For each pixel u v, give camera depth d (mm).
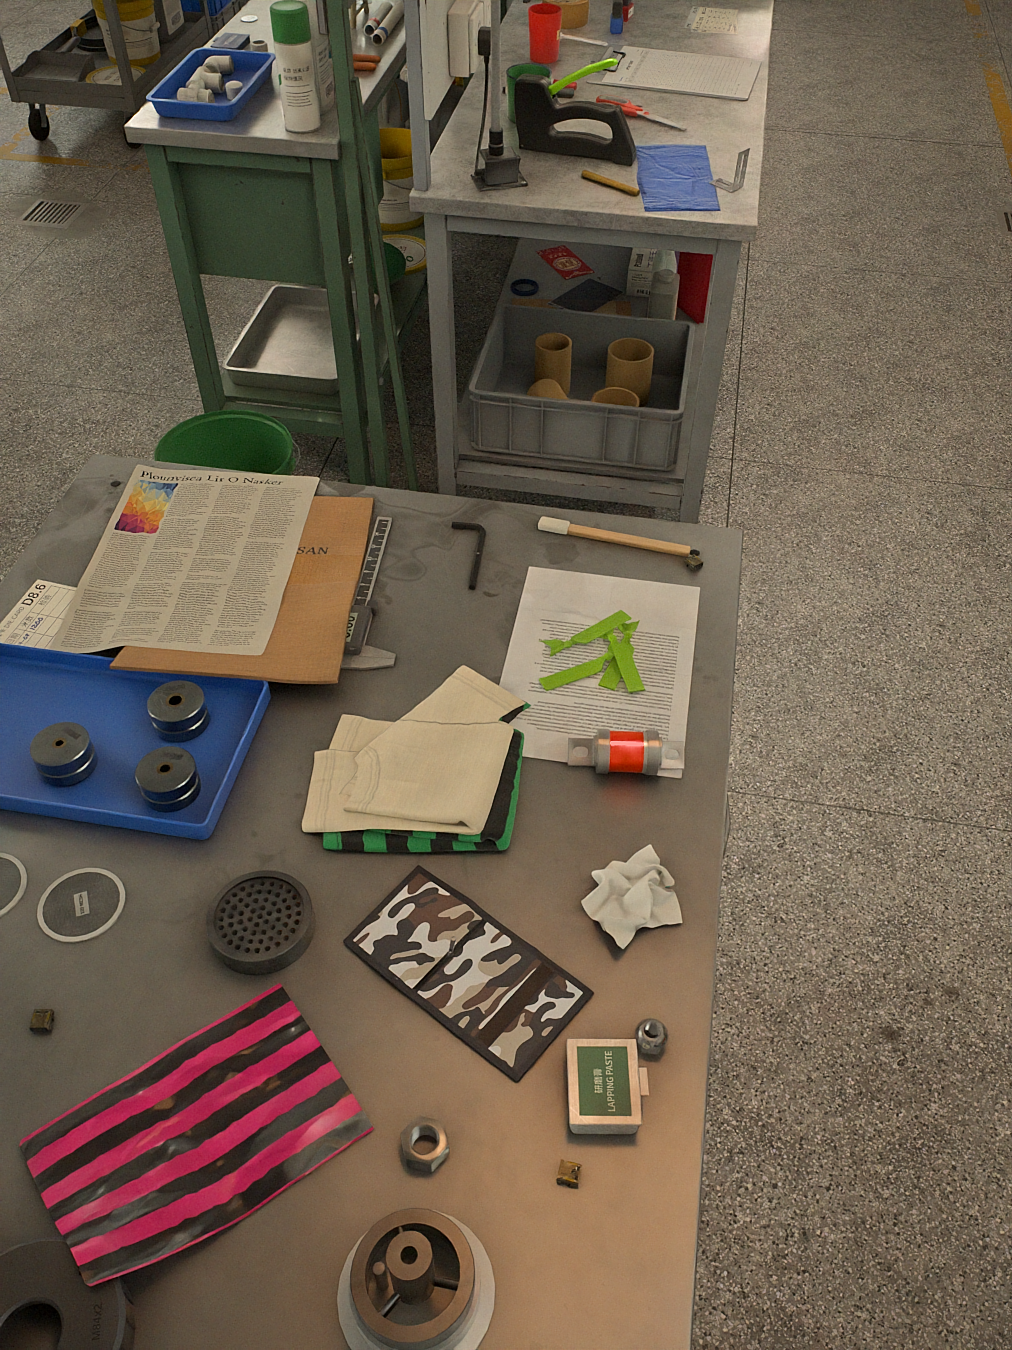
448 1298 724
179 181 2196
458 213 1994
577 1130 791
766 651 2305
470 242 3467
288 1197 769
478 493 2643
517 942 896
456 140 2141
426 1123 787
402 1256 680
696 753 1031
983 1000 1792
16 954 890
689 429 2512
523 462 2433
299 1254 745
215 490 1276
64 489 2643
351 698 1073
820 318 3181
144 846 959
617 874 928
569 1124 798
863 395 2926
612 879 918
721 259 1992
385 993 870
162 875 940
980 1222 1569
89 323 3136
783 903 1908
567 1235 754
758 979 1814
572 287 2929
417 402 2891
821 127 4065
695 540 1230
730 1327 1479
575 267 2996
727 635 1133
